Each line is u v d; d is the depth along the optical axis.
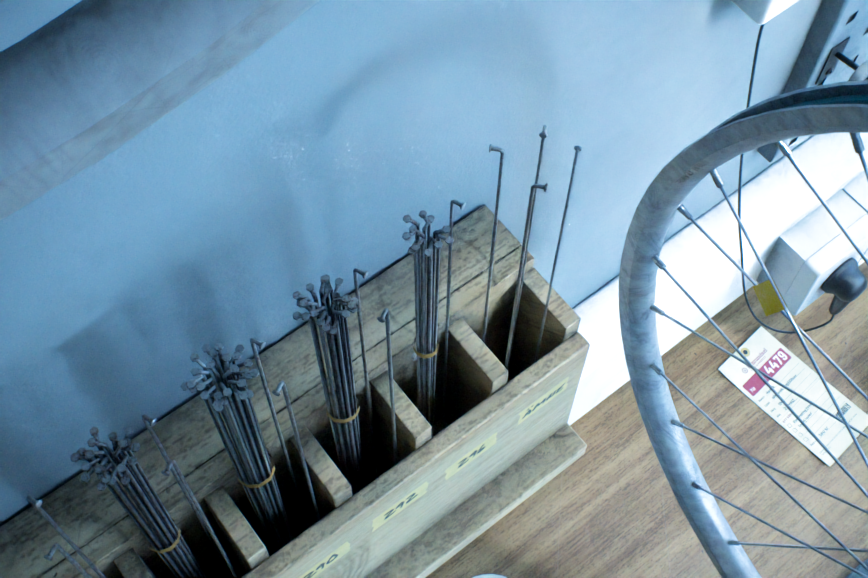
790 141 1.005
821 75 0.896
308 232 0.596
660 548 1.067
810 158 1.059
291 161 0.537
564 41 0.625
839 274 1.045
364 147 0.570
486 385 0.675
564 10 0.601
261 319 0.632
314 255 0.618
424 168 0.627
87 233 0.477
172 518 0.620
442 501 0.734
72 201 0.456
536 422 0.743
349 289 0.676
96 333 0.536
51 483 0.613
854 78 0.862
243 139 0.500
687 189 0.652
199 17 0.218
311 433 0.645
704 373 1.152
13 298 0.477
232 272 0.575
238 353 0.501
